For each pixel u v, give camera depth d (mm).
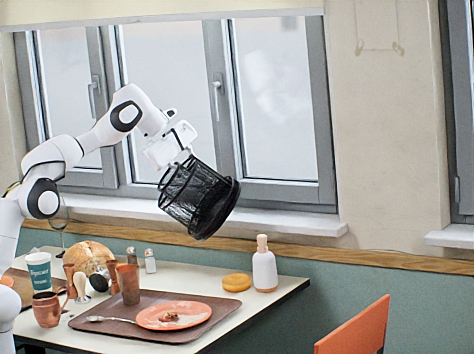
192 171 3138
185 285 3341
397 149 3053
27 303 3288
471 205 3020
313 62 3198
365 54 3031
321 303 3340
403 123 3020
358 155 3134
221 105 3436
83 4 3565
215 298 3145
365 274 3218
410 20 2920
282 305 3431
